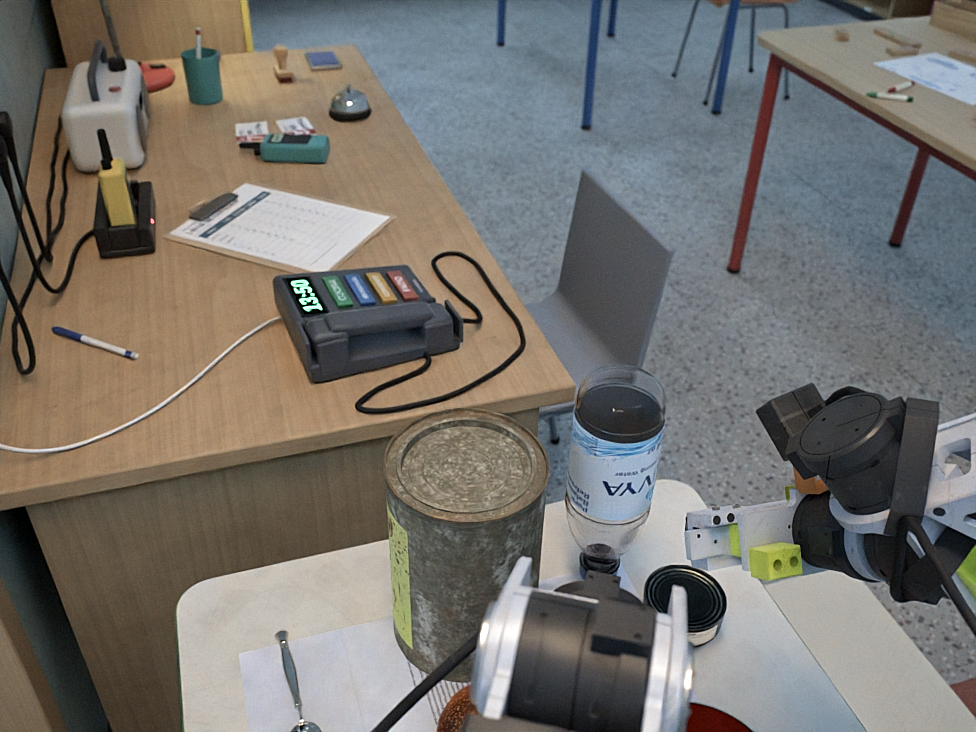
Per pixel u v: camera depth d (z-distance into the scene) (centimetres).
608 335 175.3
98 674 124.0
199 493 111.5
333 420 111.1
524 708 35.4
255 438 108.2
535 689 35.1
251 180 163.0
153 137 177.3
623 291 168.8
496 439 87.9
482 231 303.9
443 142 361.1
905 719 119.5
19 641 106.7
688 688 35.1
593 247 177.5
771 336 258.0
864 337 258.3
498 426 88.3
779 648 95.6
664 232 305.4
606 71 429.5
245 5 224.1
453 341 121.6
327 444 110.6
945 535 55.1
